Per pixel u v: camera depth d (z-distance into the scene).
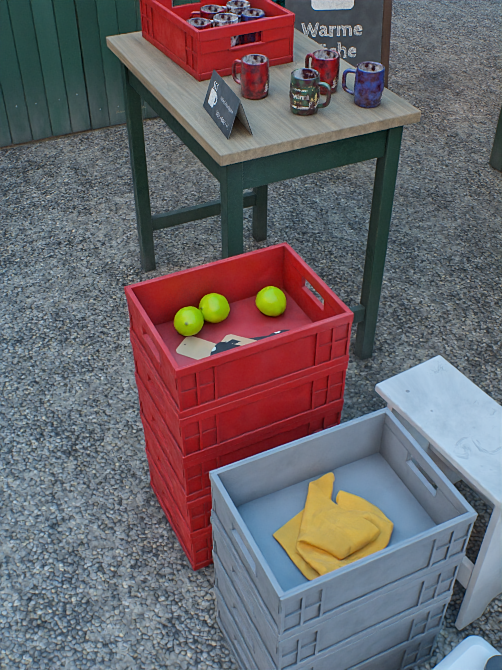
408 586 1.455
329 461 1.613
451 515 1.467
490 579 1.713
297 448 1.536
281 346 1.593
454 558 1.471
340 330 1.647
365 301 2.377
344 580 1.339
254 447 1.756
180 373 1.500
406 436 1.545
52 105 3.608
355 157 2.018
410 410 1.654
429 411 1.652
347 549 1.451
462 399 1.680
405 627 1.581
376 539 1.490
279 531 1.513
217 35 2.057
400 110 1.975
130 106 2.471
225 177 1.873
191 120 1.926
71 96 3.624
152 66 2.194
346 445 1.605
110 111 3.753
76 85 3.603
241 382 1.603
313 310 1.775
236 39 2.212
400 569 1.410
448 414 1.646
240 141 1.840
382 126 1.947
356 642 1.502
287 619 1.333
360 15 3.480
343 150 1.987
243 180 1.904
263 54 2.165
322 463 1.606
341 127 1.899
